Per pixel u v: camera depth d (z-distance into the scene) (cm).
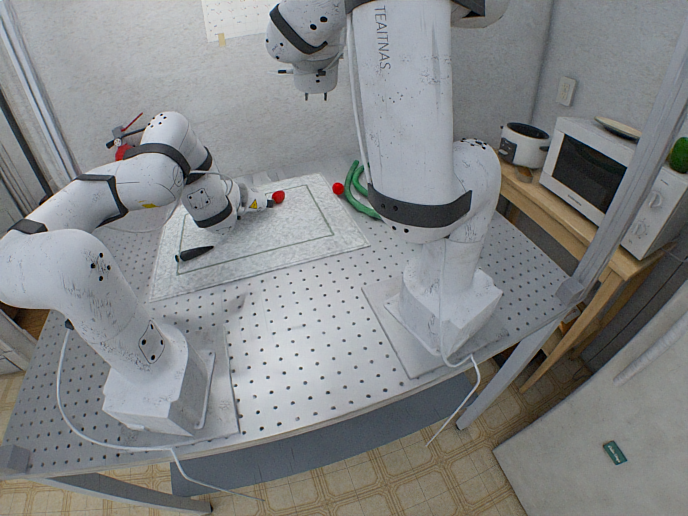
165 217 75.1
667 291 75.4
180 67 72.4
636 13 58.2
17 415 31.2
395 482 92.5
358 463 99.2
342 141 107.2
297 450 84.3
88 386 37.4
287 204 75.0
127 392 29.5
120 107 72.4
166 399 29.4
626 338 95.3
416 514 82.4
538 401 109.7
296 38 29.9
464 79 102.6
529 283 52.3
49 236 19.4
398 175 22.2
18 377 114.9
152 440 31.5
